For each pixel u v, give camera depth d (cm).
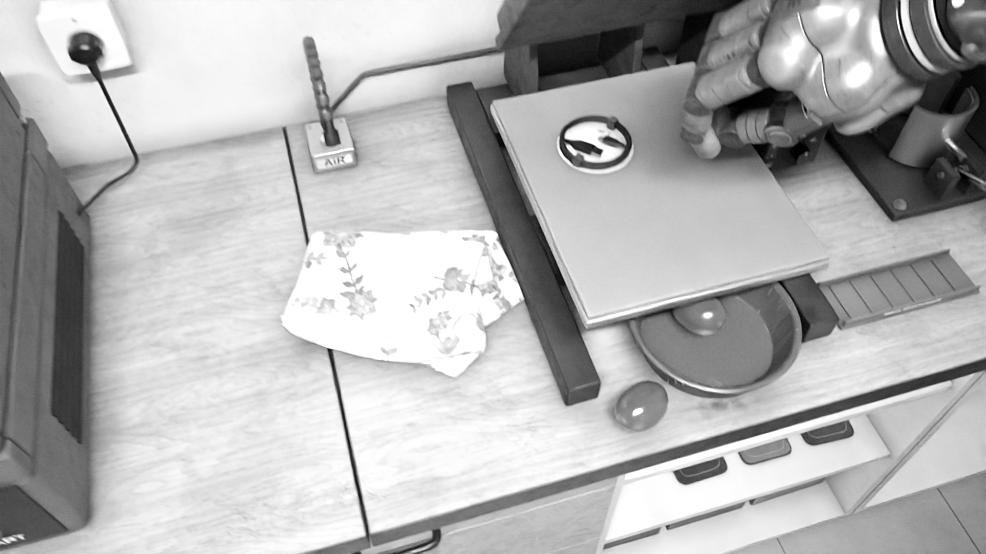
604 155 98.8
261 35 109.1
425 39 117.2
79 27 96.4
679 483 143.3
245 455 89.4
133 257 106.3
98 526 84.5
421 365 96.4
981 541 174.3
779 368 90.5
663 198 94.6
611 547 162.7
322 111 94.6
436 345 91.9
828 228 109.4
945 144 109.2
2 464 69.3
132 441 90.4
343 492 86.8
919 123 108.0
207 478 87.7
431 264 97.2
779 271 88.6
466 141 114.5
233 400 93.5
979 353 97.4
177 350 97.6
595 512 114.8
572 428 91.4
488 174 109.2
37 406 77.4
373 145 119.1
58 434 80.4
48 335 83.8
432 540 95.4
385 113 123.3
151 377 95.4
